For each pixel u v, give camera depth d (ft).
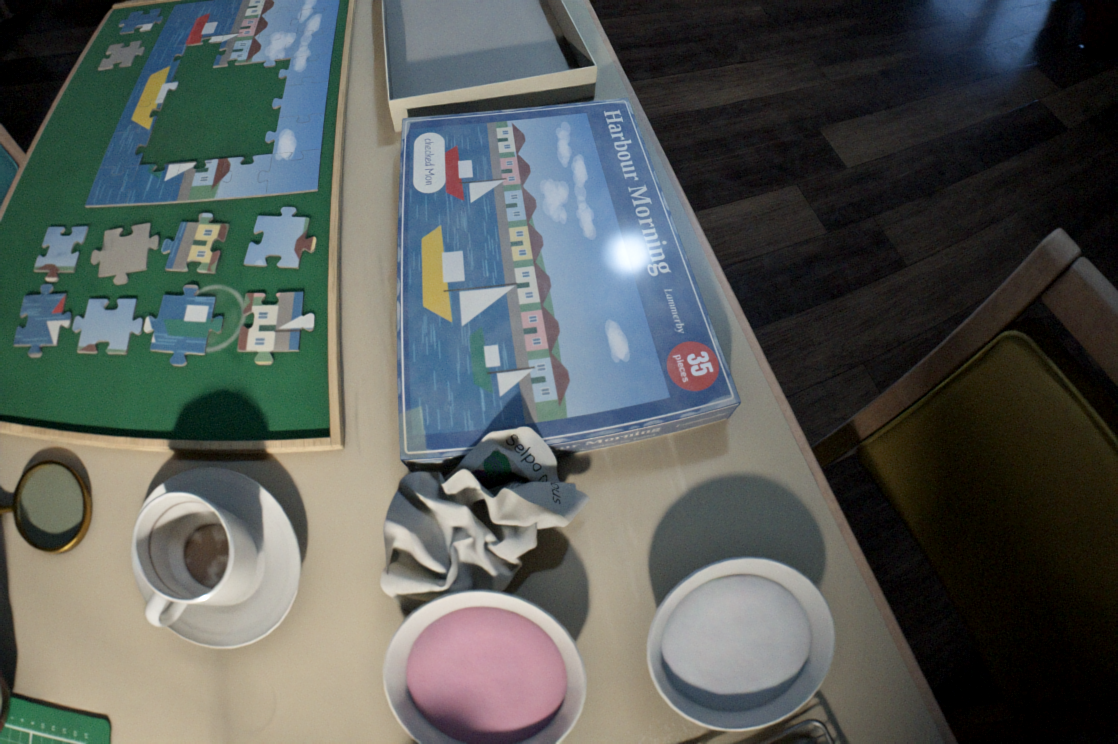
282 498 1.022
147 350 1.249
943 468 1.234
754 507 1.104
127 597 0.663
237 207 1.748
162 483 0.956
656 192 1.820
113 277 1.415
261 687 0.595
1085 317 0.998
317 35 2.578
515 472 1.076
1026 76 6.450
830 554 0.975
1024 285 1.162
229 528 0.798
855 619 0.817
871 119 5.778
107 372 1.150
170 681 0.528
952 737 0.488
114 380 1.138
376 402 1.296
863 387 3.383
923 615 1.945
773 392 1.379
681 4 7.475
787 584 0.868
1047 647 0.674
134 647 0.563
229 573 0.711
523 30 2.751
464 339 1.359
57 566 0.644
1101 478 0.799
